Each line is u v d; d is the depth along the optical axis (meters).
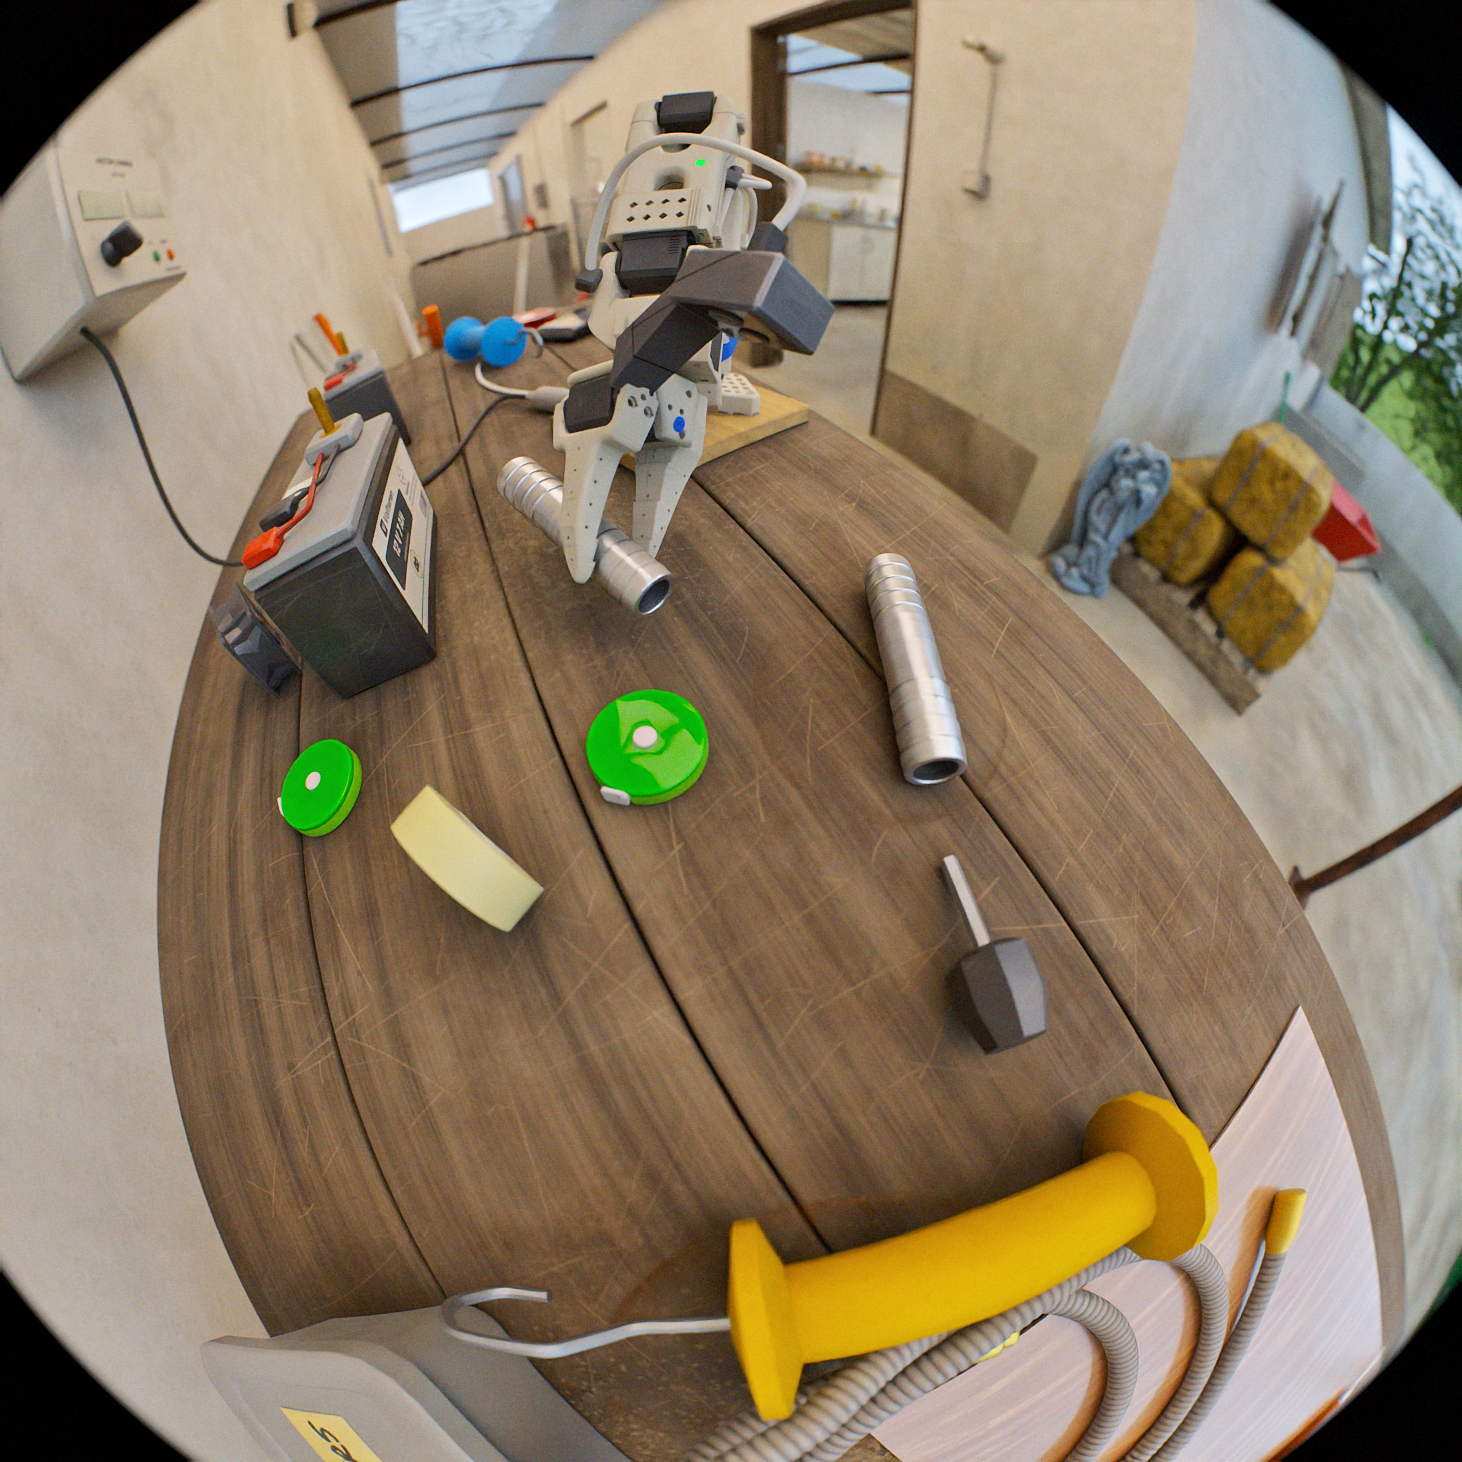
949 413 1.584
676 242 0.168
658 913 0.178
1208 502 1.149
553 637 0.249
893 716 0.205
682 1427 0.064
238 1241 0.076
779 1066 0.149
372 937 0.169
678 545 0.284
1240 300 0.792
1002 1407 0.055
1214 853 0.177
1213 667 1.265
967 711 0.221
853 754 0.211
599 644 0.245
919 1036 0.152
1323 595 0.945
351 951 0.165
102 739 0.152
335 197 0.841
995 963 0.136
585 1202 0.122
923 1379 0.058
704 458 0.328
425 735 0.220
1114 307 0.813
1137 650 1.367
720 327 0.156
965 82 0.552
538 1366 0.078
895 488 0.317
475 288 2.700
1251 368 1.193
